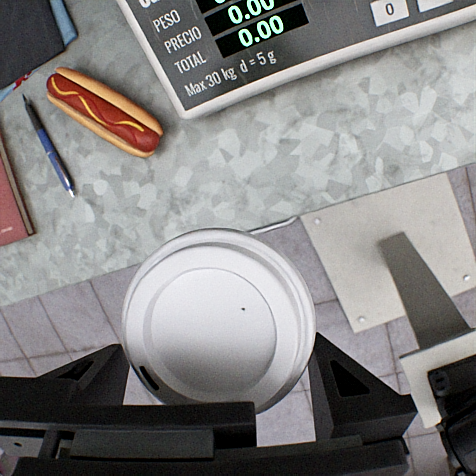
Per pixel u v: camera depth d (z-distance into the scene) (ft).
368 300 3.989
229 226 1.135
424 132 0.902
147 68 1.035
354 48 0.760
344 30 0.734
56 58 1.095
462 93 0.840
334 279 4.013
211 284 0.423
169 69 0.833
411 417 0.360
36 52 1.088
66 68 1.015
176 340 0.435
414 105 0.886
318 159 1.002
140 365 0.419
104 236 1.269
